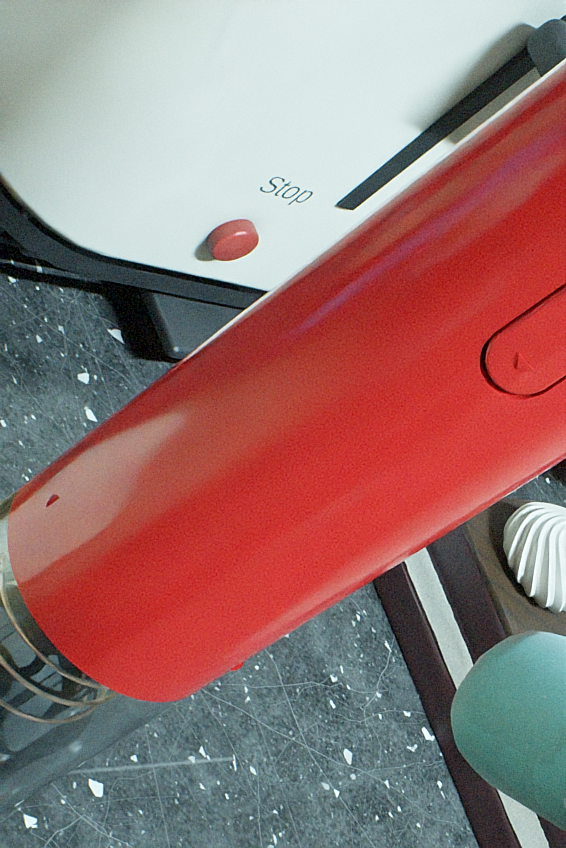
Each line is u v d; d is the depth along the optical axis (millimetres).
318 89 381
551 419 235
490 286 222
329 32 364
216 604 262
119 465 259
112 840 367
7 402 406
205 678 284
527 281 220
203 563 256
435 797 479
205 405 249
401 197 236
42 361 425
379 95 396
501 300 222
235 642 272
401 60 385
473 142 229
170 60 366
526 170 218
